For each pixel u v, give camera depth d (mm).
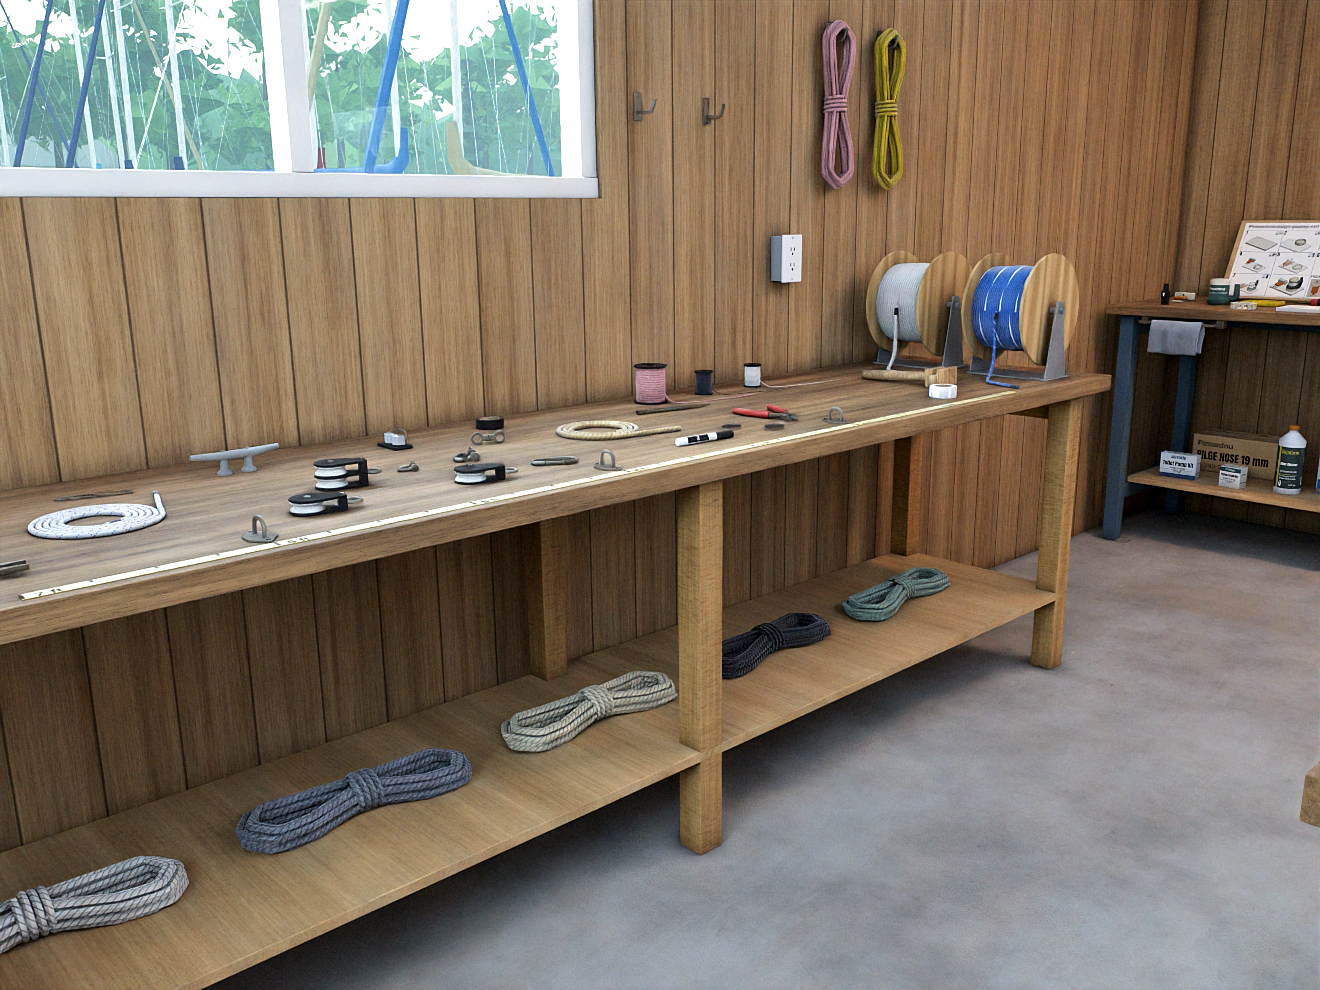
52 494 1788
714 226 2814
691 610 2128
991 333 2914
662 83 2624
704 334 2854
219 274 2012
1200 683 3022
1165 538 4356
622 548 2788
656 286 2717
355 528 1569
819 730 2771
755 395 2687
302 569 1496
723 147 2789
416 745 2223
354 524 1594
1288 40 4171
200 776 2147
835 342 3212
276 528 1578
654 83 2607
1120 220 4224
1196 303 4168
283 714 2242
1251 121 4308
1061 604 3097
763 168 2896
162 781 2098
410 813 1969
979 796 2450
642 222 2654
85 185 1851
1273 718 2810
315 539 1522
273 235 2066
